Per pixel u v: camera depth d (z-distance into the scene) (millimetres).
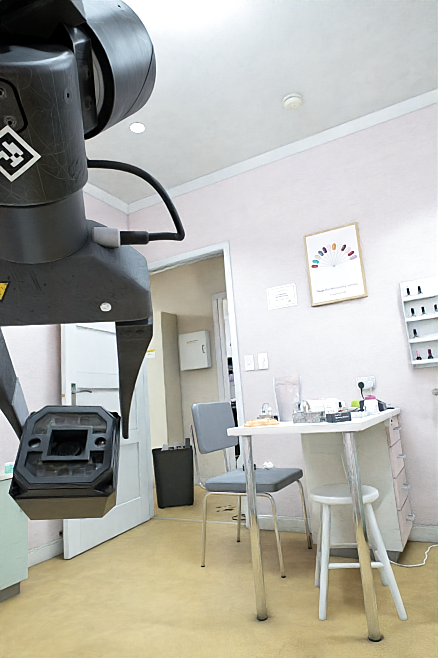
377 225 2824
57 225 197
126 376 285
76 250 214
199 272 5146
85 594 2112
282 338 3058
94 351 3133
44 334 2933
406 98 2756
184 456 3879
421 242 2680
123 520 3139
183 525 3206
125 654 1563
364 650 1474
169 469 3846
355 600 1835
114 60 193
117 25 199
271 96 2642
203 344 4895
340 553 2339
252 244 3265
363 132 2943
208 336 4958
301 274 3044
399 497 2242
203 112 2739
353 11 2099
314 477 2444
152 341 4969
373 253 2816
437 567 2106
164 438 4732
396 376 2662
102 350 3217
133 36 208
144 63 216
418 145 2756
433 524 2474
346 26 2182
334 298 2891
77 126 180
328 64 2423
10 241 195
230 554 2513
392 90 2673
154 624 1764
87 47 185
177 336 5191
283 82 2533
